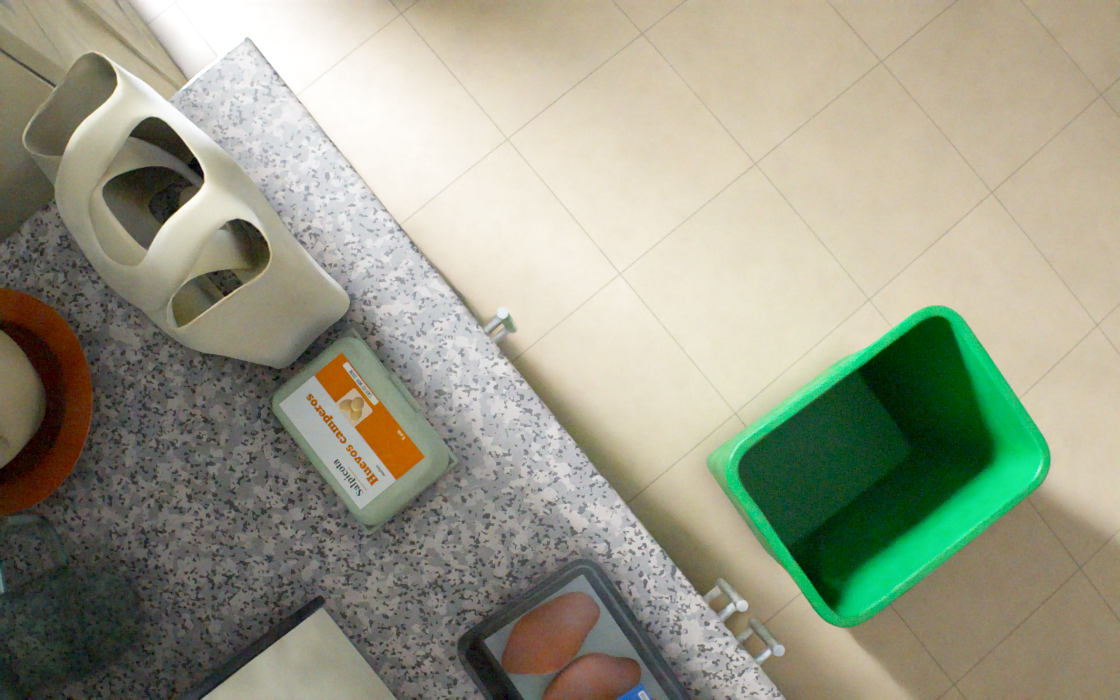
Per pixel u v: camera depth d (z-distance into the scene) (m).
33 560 0.924
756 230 1.856
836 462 1.816
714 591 1.087
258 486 0.929
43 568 0.923
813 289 1.846
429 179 1.870
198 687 0.759
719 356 1.837
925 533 1.413
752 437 1.327
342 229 0.949
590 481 0.927
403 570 0.921
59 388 0.919
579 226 1.860
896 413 1.782
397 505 0.879
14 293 0.909
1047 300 1.841
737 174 1.866
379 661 0.914
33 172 0.975
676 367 1.836
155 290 0.719
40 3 1.042
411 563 0.922
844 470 1.815
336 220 0.950
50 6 1.089
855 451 1.818
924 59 1.883
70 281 0.947
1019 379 1.828
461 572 0.921
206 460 0.931
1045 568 1.797
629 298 1.847
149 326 0.943
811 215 1.858
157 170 0.929
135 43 1.526
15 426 0.826
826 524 1.788
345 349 0.870
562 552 0.922
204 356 0.940
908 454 1.816
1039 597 1.793
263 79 0.963
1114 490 1.808
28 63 0.832
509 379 0.935
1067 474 1.812
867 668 1.786
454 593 0.919
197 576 0.922
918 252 1.850
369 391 0.865
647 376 1.835
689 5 1.895
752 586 1.801
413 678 0.913
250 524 0.926
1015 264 1.847
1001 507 1.315
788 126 1.873
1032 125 1.870
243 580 0.921
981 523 1.314
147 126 0.854
